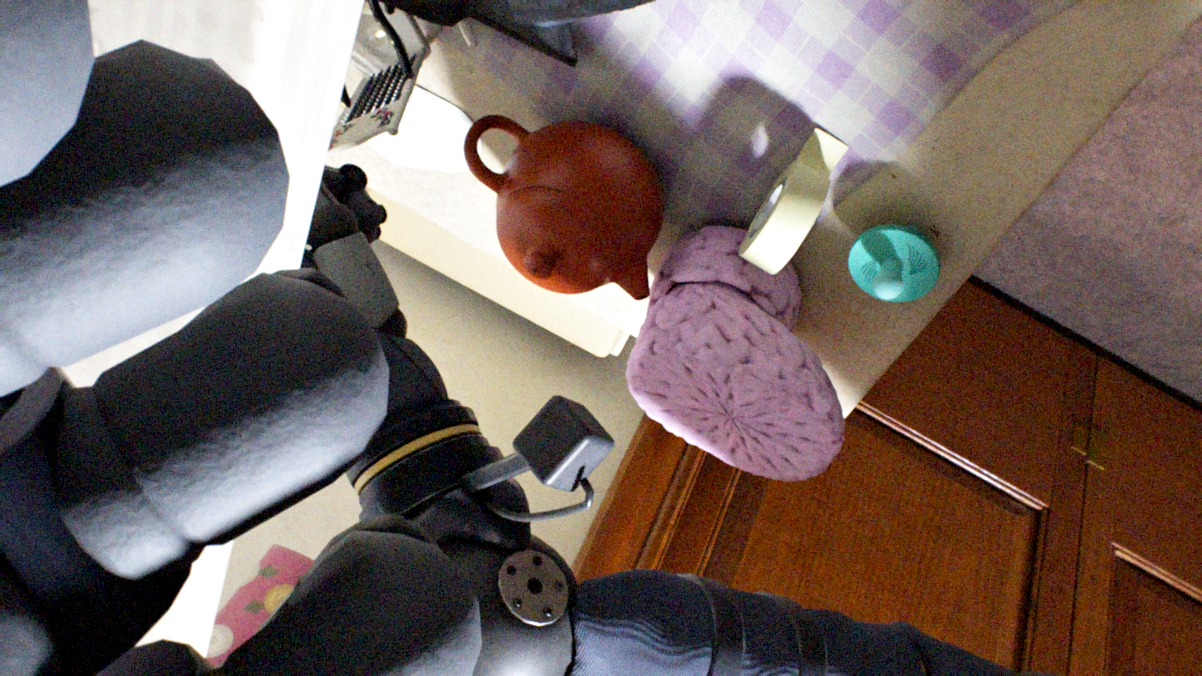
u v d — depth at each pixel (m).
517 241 0.607
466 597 0.079
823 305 0.660
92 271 0.055
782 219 0.568
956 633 1.249
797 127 0.592
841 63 0.562
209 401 0.068
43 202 0.054
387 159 0.704
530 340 1.201
